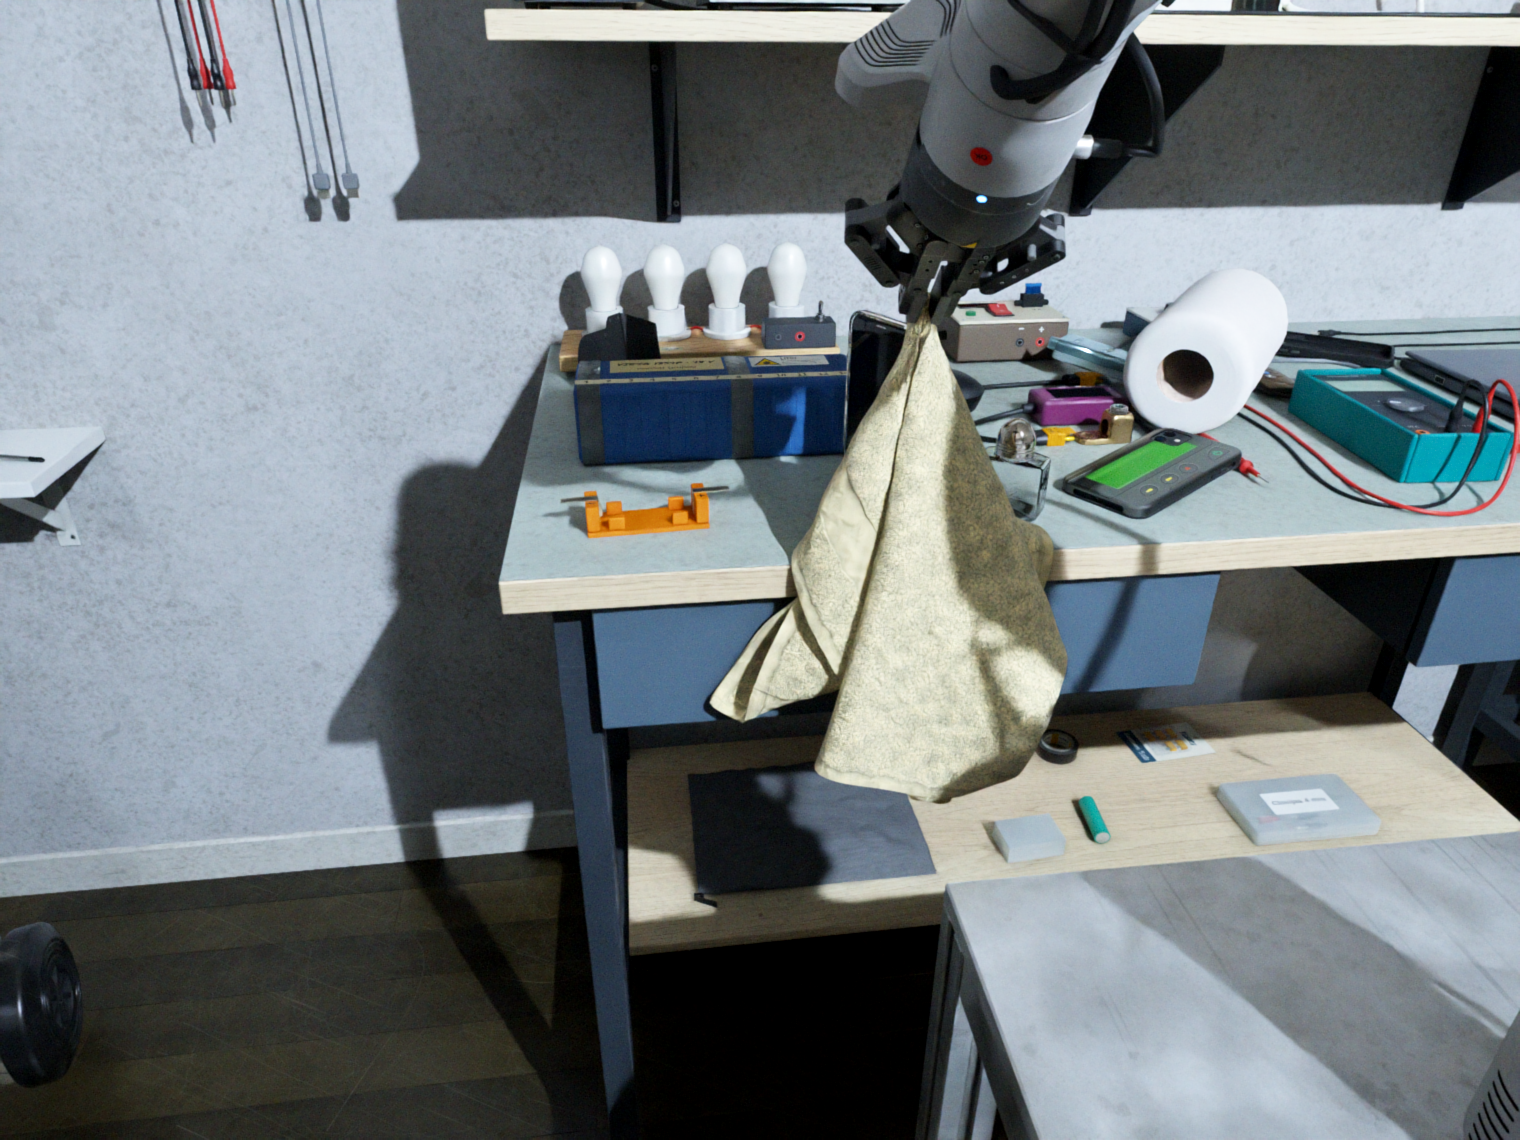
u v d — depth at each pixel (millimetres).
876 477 672
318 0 982
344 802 1495
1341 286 1320
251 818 1486
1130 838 1317
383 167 1104
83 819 1448
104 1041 1274
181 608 1316
